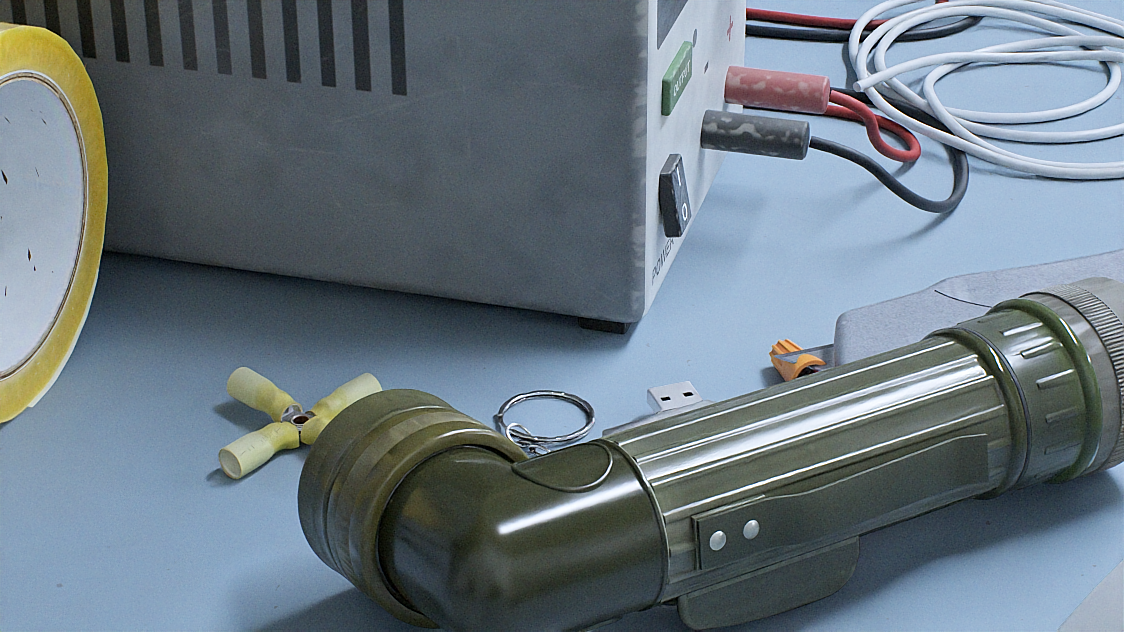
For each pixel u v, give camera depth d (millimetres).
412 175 680
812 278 723
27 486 634
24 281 680
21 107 666
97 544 612
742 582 570
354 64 668
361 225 693
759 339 694
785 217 755
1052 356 598
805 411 571
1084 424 600
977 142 787
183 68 684
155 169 703
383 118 674
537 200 673
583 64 649
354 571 562
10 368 654
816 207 760
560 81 654
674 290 717
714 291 717
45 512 624
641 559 543
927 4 891
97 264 692
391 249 694
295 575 601
